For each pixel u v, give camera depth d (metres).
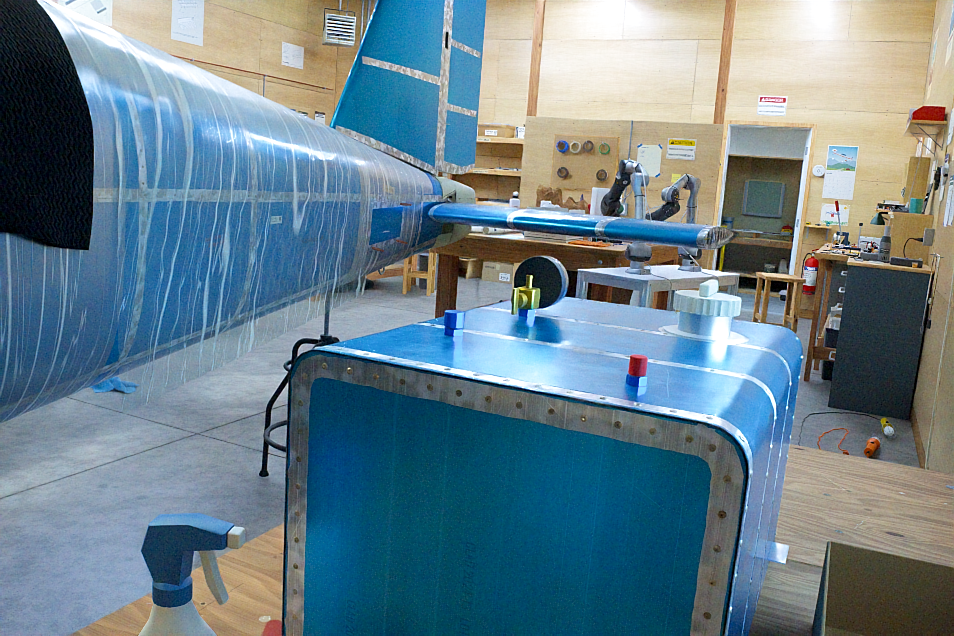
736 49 8.712
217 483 3.038
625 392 0.664
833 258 5.383
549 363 0.752
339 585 0.763
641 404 0.630
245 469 3.203
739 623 0.729
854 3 8.140
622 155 7.302
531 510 0.664
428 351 0.766
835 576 0.966
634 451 0.619
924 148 6.894
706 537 0.602
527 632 0.679
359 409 0.729
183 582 0.683
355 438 0.734
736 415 0.631
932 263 4.450
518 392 0.657
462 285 9.346
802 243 8.665
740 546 0.603
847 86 8.269
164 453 3.304
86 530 2.560
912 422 4.536
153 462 3.195
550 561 0.662
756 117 8.708
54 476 2.968
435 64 3.280
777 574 1.119
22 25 1.330
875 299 4.705
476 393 0.674
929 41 7.880
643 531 0.623
